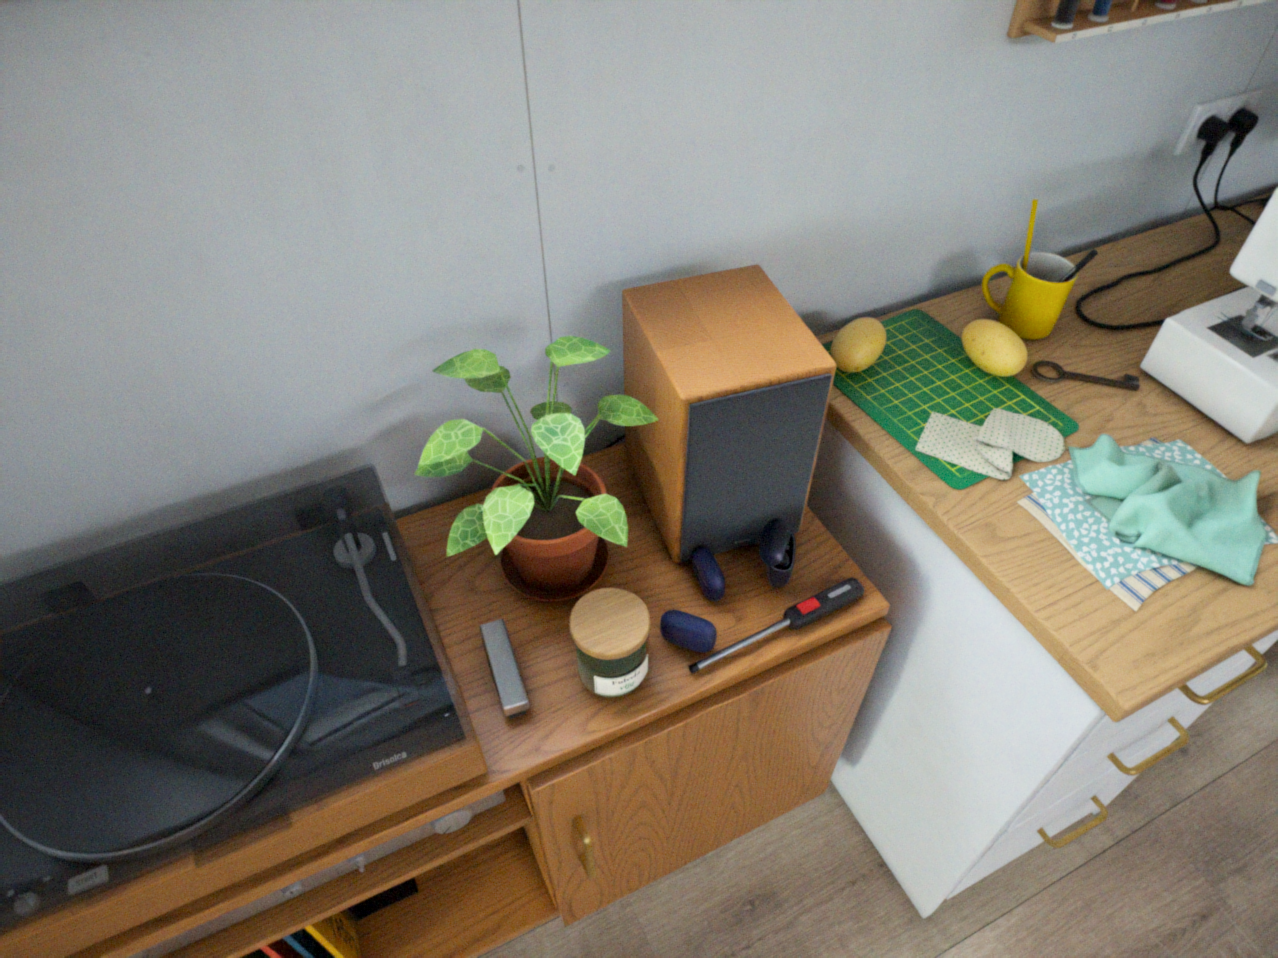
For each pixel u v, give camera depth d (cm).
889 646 115.7
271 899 84.9
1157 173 134.2
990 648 95.1
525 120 81.4
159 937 73.2
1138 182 133.5
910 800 124.8
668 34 82.0
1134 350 114.9
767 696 94.8
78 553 91.4
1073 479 97.8
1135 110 121.2
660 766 94.5
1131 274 126.9
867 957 130.3
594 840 101.0
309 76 70.3
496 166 83.3
